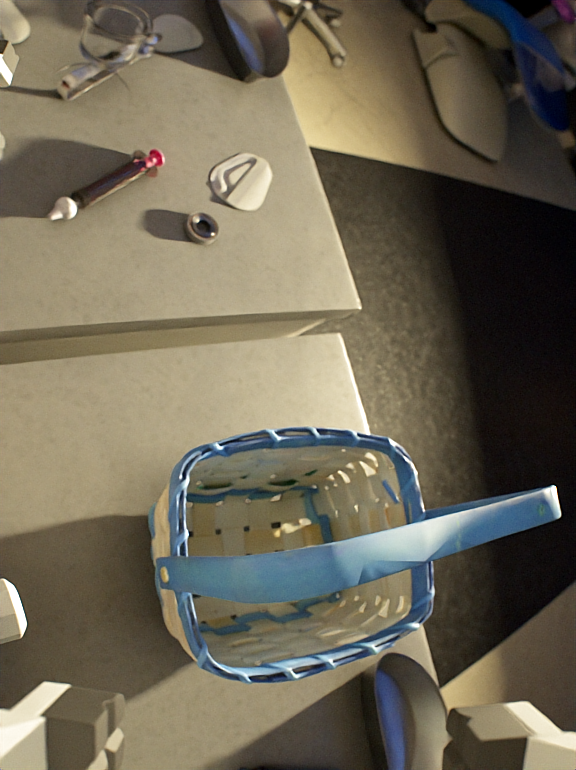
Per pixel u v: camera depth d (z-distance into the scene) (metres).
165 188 0.457
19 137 0.389
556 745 0.069
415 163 2.323
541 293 2.670
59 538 0.354
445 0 2.663
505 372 2.263
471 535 0.248
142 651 0.362
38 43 0.418
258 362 0.489
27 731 0.069
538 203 2.997
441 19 2.690
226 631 0.369
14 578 0.329
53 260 0.383
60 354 0.445
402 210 2.154
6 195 0.373
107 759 0.080
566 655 2.046
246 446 0.335
